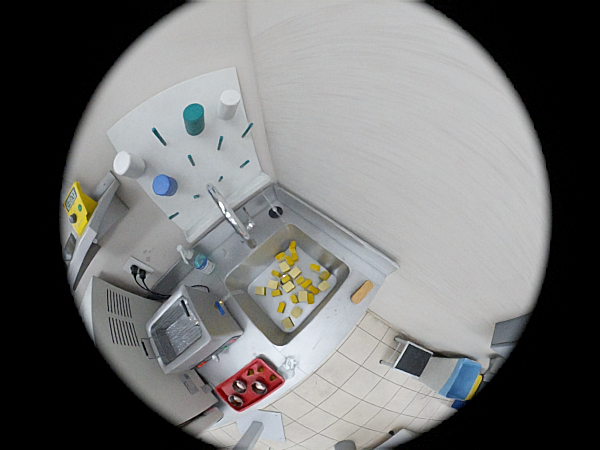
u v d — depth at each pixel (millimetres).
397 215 319
